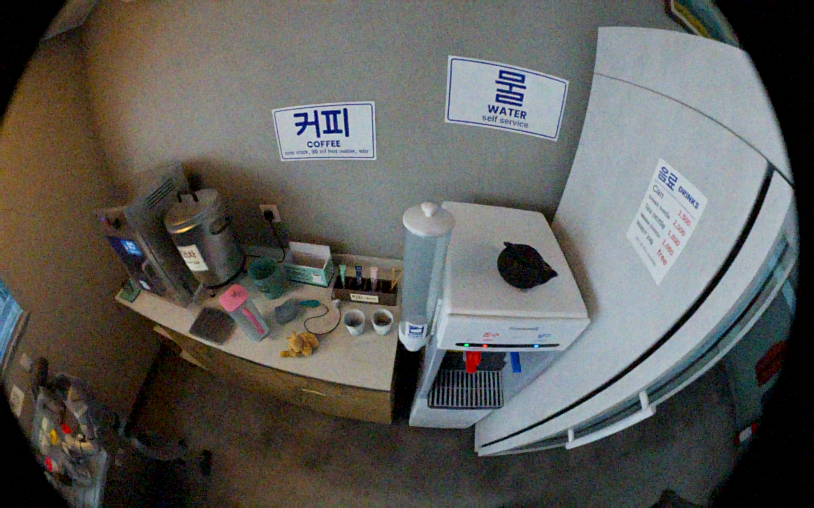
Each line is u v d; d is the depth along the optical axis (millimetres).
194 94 675
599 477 835
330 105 709
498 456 1160
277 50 586
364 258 1117
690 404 868
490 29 487
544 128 649
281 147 823
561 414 553
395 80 640
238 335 877
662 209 293
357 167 854
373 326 935
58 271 578
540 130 657
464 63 572
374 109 707
